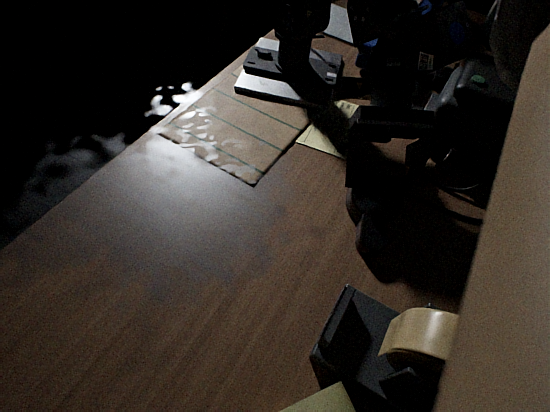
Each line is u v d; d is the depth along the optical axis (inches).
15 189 59.77
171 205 19.07
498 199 4.88
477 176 22.37
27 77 76.57
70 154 65.22
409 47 16.14
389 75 17.55
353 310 15.68
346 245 18.58
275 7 68.06
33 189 60.09
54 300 15.62
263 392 14.25
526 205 4.11
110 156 65.78
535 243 3.62
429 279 17.86
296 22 21.43
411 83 17.67
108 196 19.04
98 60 82.21
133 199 19.07
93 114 71.79
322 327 15.98
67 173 62.66
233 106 24.09
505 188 4.88
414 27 15.57
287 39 23.15
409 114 17.38
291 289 16.90
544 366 2.75
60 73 78.31
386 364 14.48
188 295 16.29
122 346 14.78
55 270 16.41
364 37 17.65
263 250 17.98
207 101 24.22
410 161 19.40
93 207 18.56
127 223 18.19
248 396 14.12
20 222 56.28
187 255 17.40
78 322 15.18
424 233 19.47
